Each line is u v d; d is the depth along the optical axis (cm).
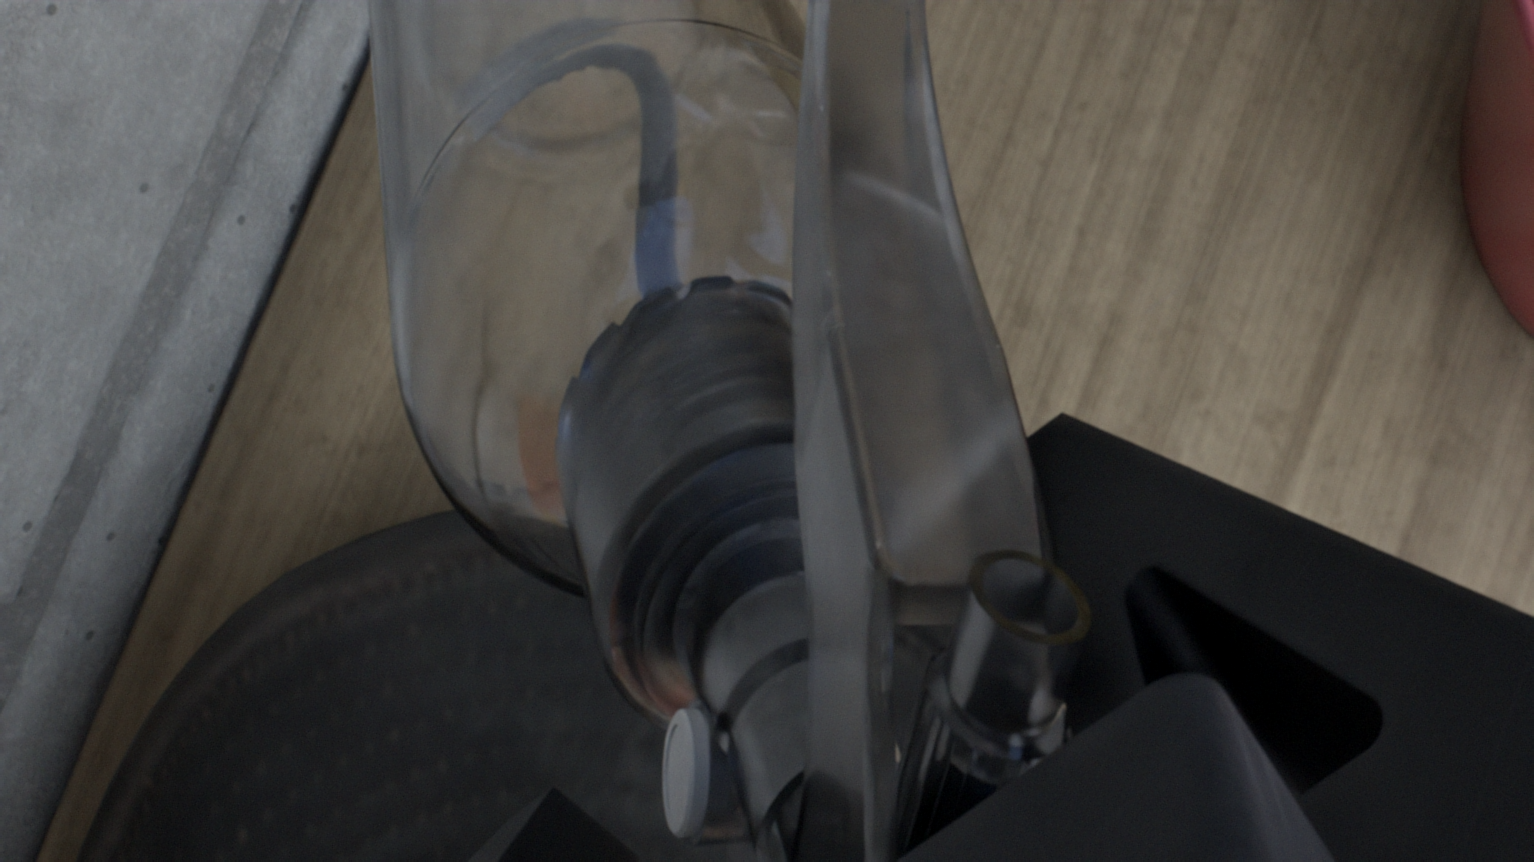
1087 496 9.2
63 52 27.7
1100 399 29.8
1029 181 30.8
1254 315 29.5
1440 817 6.6
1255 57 30.3
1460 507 28.2
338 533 32.5
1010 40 31.3
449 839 28.7
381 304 33.2
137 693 32.8
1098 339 30.0
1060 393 30.0
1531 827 6.3
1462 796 6.6
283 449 33.1
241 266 33.3
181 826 29.8
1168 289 29.9
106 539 32.3
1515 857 6.3
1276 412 29.1
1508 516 28.0
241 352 34.1
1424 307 28.9
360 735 29.3
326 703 29.4
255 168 32.8
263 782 29.4
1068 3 31.2
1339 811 6.9
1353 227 29.4
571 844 10.3
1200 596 8.2
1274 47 30.2
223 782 29.6
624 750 28.4
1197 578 8.3
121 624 33.4
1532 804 6.4
